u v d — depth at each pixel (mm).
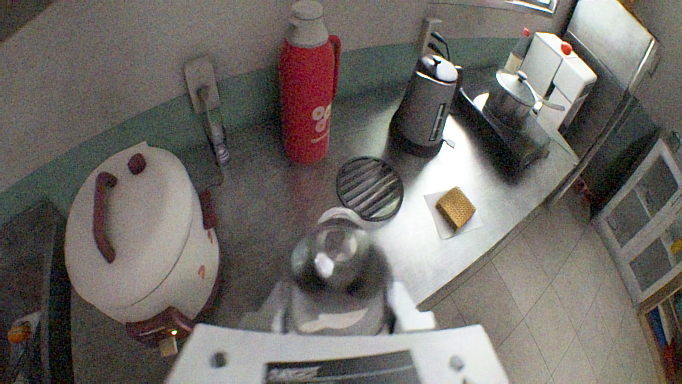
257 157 734
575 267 1440
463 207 649
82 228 315
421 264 589
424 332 105
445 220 653
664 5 586
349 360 88
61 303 538
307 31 484
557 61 941
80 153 548
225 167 711
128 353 437
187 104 646
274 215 641
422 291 555
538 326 1240
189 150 739
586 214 1708
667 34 659
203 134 734
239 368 84
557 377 1052
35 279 570
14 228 500
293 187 686
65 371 447
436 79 612
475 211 643
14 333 509
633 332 1076
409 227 640
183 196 380
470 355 82
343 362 87
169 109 627
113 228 320
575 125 1300
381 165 739
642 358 928
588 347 1111
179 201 370
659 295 945
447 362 82
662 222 906
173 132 678
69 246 298
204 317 502
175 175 388
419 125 707
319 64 519
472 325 1275
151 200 351
